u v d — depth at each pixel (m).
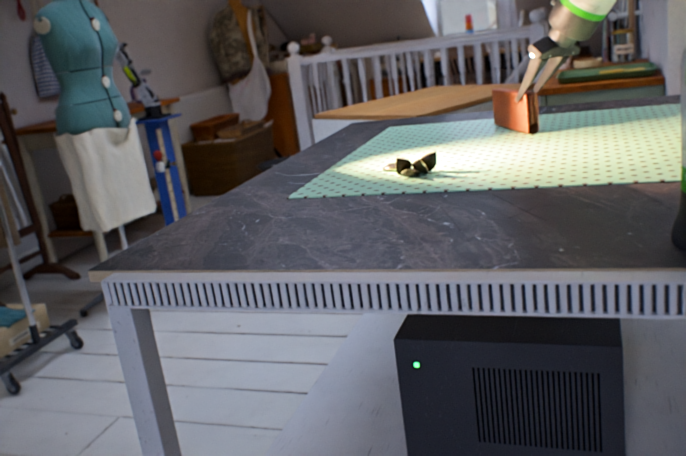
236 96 5.908
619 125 1.553
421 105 2.736
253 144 5.391
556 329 1.327
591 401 1.281
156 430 1.104
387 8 6.860
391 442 1.520
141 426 1.113
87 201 2.975
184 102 5.387
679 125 1.465
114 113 2.984
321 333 2.661
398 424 1.584
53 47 2.806
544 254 0.846
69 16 2.811
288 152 6.452
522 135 1.594
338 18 7.091
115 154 2.998
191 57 5.681
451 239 0.949
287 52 7.128
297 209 1.224
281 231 1.102
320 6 6.915
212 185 5.270
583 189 1.101
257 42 5.891
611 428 1.284
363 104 3.047
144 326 1.077
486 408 1.359
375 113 2.691
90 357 2.735
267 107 6.384
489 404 1.354
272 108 6.371
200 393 2.331
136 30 4.995
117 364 2.639
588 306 0.767
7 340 2.574
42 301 3.466
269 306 0.911
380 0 6.743
